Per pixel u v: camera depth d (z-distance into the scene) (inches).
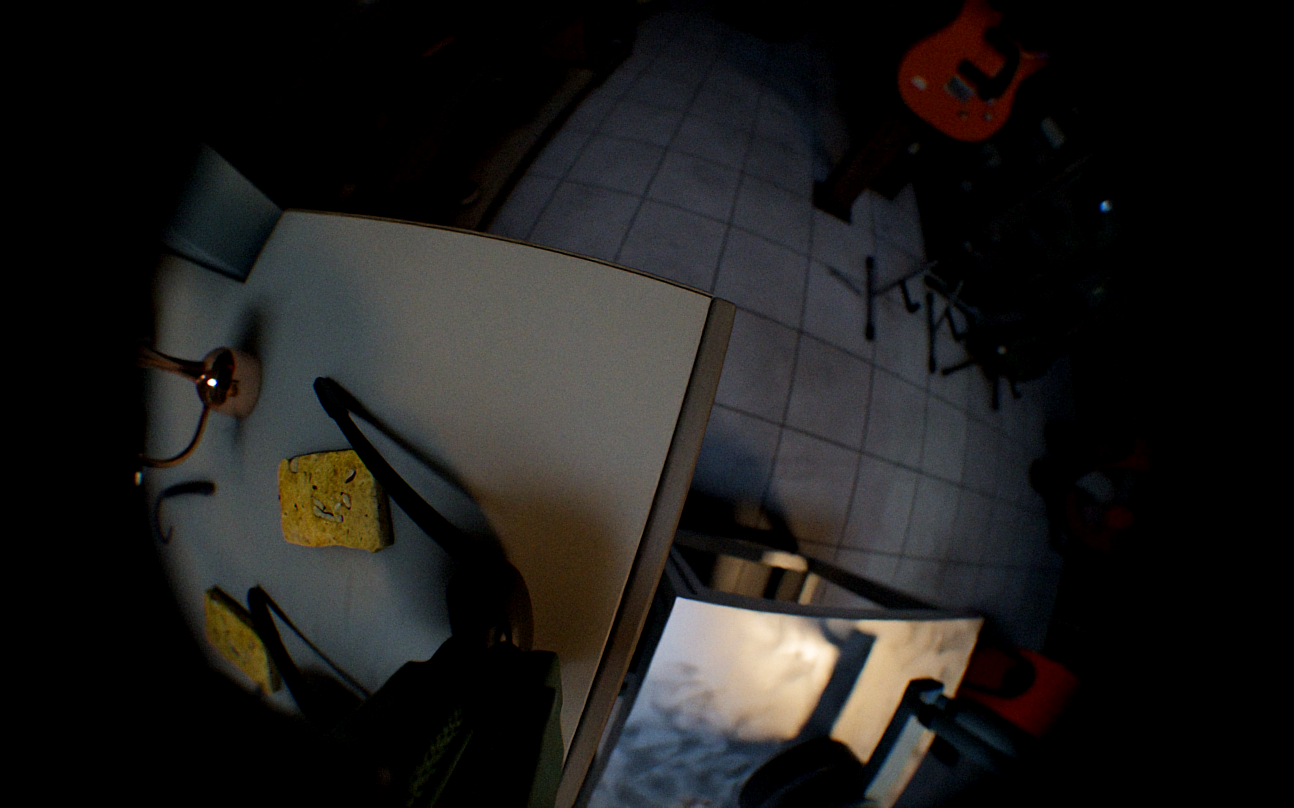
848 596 34.99
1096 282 47.85
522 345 5.33
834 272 43.30
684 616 10.64
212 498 3.82
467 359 5.20
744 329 40.08
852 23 69.76
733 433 37.62
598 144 44.22
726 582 34.41
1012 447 42.17
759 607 11.26
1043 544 39.36
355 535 4.07
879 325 42.57
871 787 6.23
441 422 4.97
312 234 5.34
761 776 8.72
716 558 34.87
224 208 3.67
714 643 10.50
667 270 40.63
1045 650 34.30
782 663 10.46
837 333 41.42
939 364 42.83
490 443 4.99
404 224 5.58
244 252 4.76
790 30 59.61
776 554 30.09
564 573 4.73
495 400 5.12
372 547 4.09
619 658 4.50
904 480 38.59
